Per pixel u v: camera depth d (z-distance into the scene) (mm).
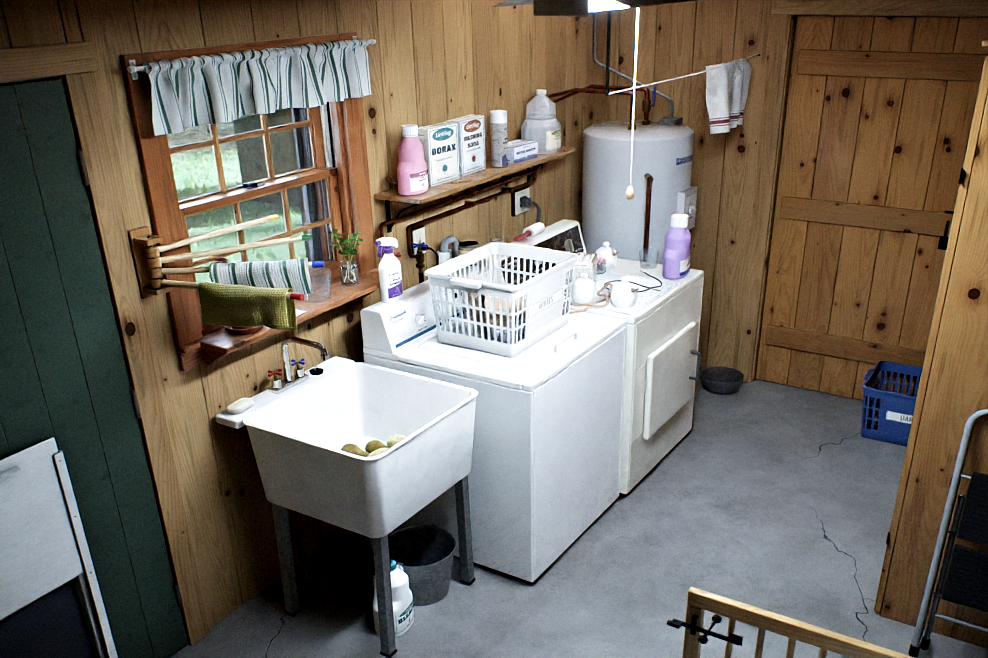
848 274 4443
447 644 3051
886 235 4282
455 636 3087
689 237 3867
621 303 3567
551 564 3446
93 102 2337
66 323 2418
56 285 2370
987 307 2579
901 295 4353
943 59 3869
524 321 3251
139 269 2561
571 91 4277
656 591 3287
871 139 4153
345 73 3002
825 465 4079
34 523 2447
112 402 2593
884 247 4308
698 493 3885
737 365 4887
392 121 3339
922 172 4098
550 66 4158
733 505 3795
